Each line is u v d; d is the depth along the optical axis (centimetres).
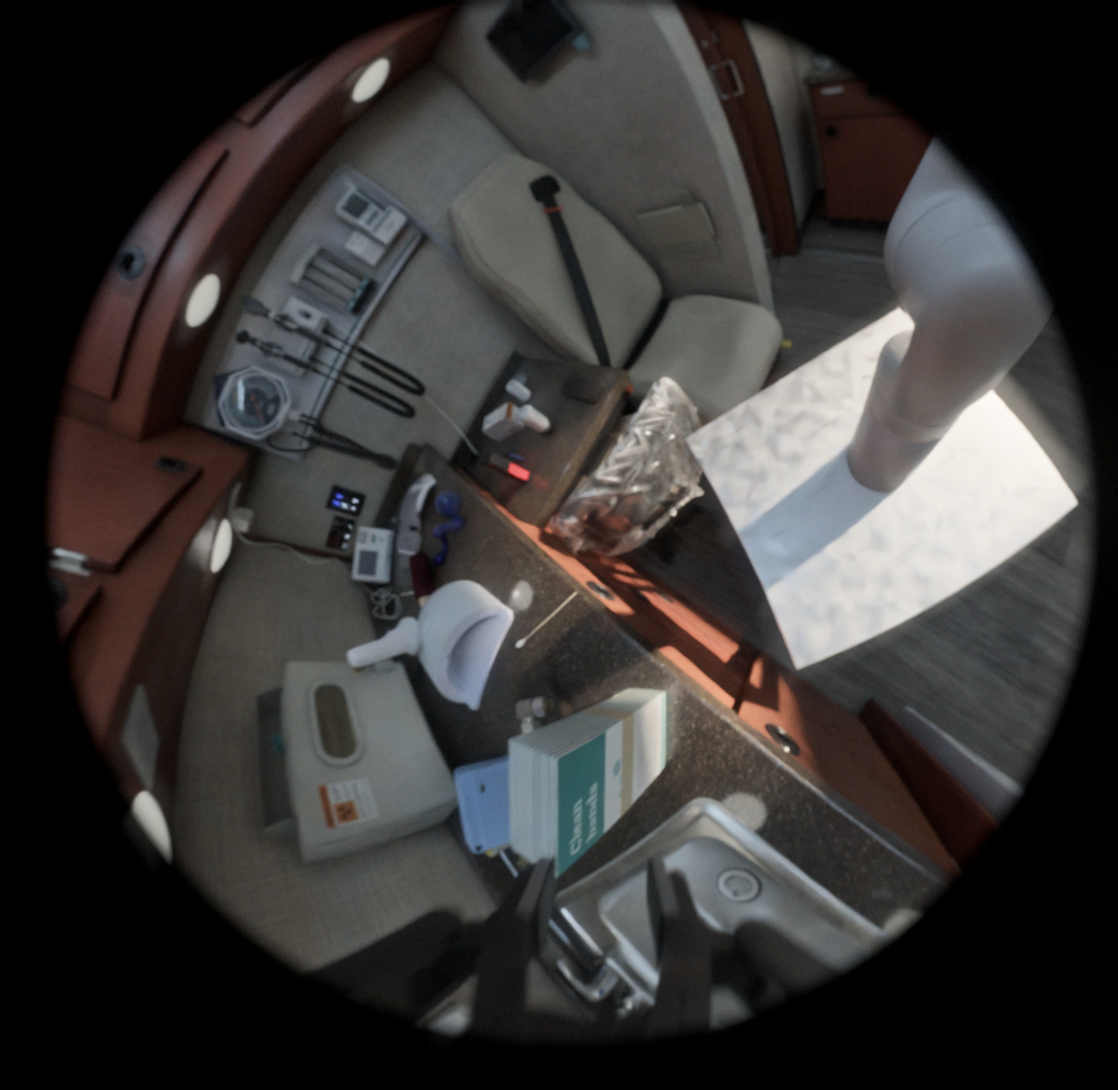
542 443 85.4
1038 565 36.6
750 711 34.2
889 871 10.7
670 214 67.1
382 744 39.3
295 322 51.9
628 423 94.7
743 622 101.9
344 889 20.4
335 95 20.6
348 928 15.7
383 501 96.6
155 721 14.3
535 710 36.5
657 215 69.8
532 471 84.8
